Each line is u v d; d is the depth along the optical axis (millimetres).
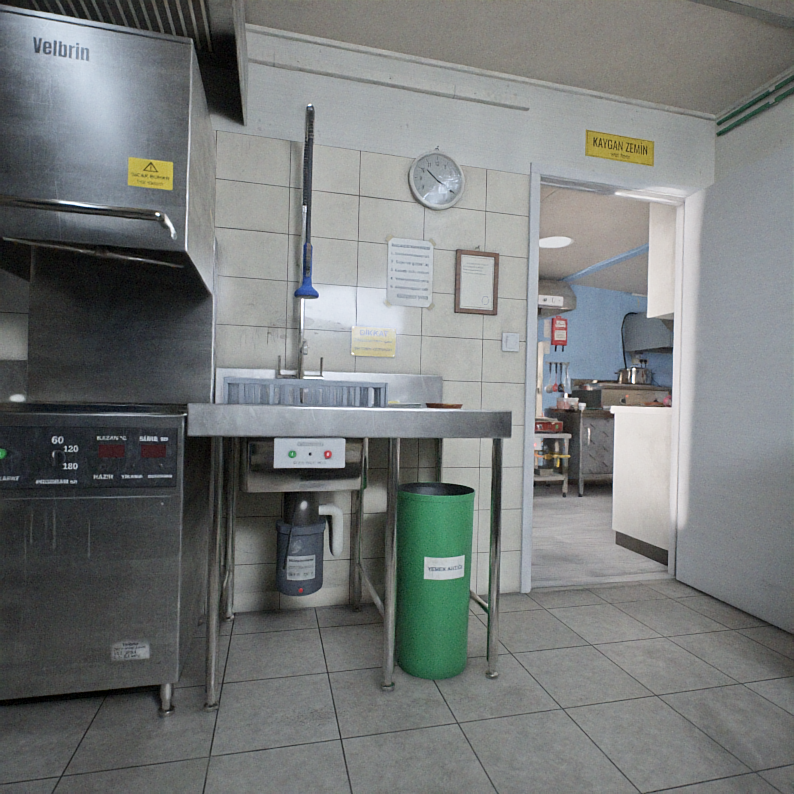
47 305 1821
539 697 1533
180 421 1353
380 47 2184
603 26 2028
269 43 2101
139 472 1326
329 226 2165
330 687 1560
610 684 1614
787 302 2043
